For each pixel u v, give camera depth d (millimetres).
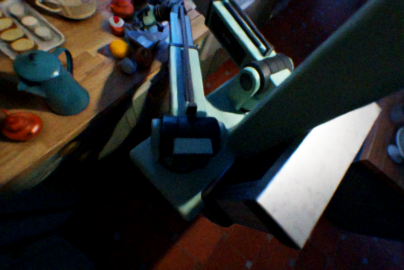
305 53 2630
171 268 1376
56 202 1016
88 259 1167
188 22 602
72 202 1218
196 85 456
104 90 738
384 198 1170
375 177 1091
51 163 739
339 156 351
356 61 216
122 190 1456
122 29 798
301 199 299
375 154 1025
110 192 1429
